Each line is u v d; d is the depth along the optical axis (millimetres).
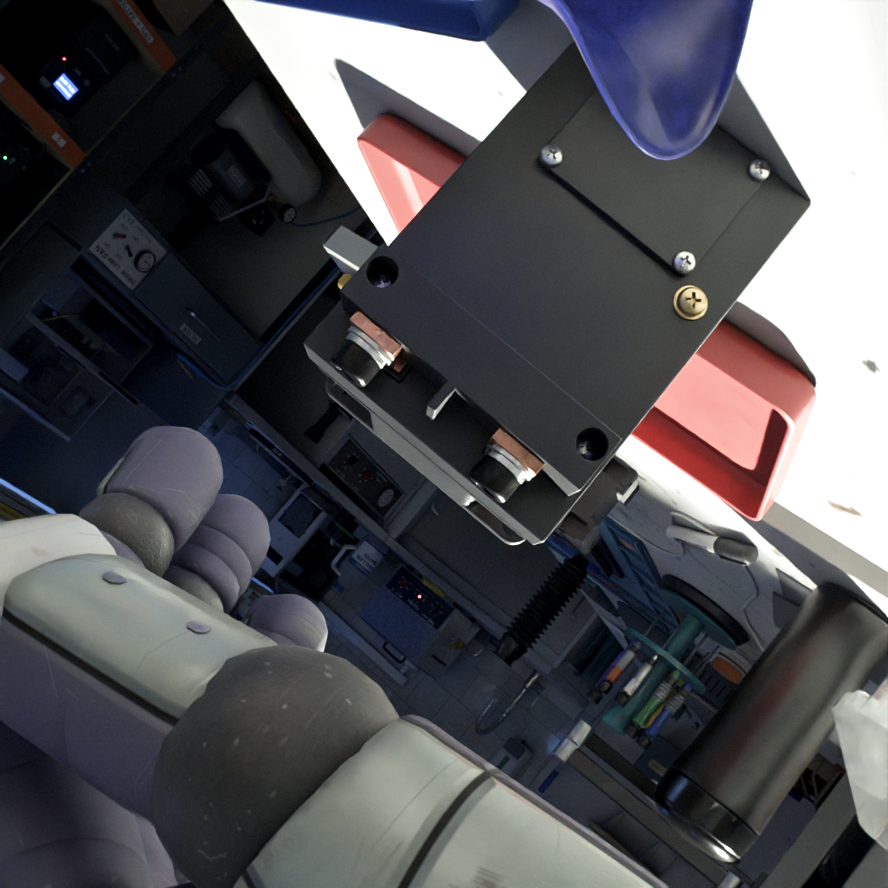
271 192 3170
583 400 315
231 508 163
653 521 986
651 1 178
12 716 90
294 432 3673
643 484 894
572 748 1010
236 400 3098
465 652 4351
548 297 319
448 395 292
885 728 945
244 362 3053
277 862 74
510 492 297
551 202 324
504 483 294
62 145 2341
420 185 577
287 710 80
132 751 83
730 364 439
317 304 3902
